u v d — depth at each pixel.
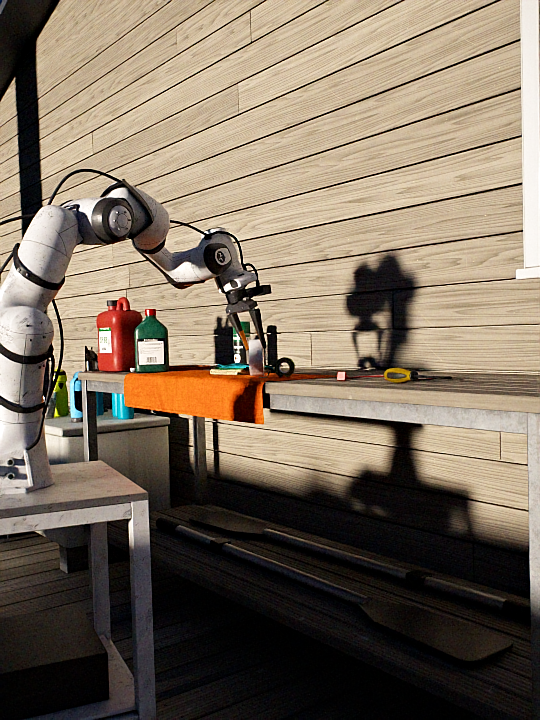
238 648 2.319
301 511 2.772
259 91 2.853
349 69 2.464
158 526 2.768
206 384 2.122
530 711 1.383
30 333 1.508
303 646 2.319
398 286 2.338
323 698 1.986
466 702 1.449
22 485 1.564
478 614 1.857
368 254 2.461
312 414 2.697
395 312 2.352
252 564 2.286
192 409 2.183
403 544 2.373
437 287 2.215
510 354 2.027
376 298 2.415
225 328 3.112
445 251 2.186
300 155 2.681
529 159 1.953
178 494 3.488
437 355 2.227
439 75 2.174
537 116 1.930
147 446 3.265
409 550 2.353
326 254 2.596
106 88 3.881
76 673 1.530
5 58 4.776
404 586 2.075
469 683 1.498
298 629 1.854
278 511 2.883
